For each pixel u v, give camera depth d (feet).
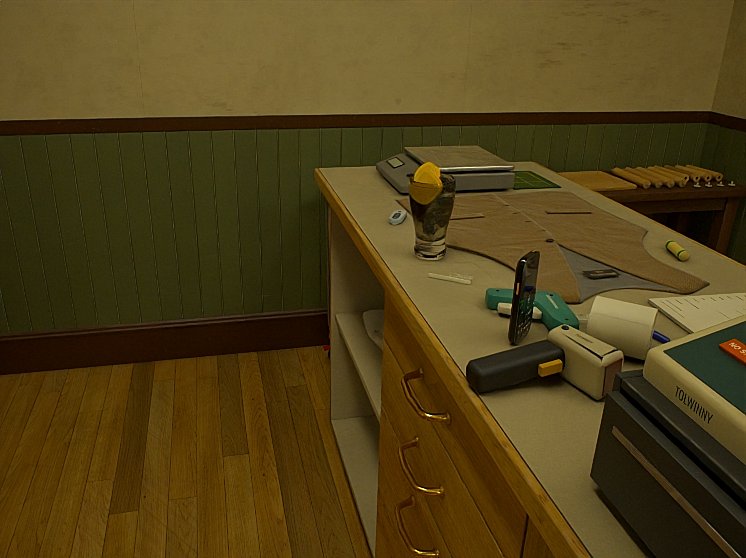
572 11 8.367
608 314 2.844
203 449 7.128
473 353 2.916
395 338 3.976
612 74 8.842
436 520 3.424
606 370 2.504
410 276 3.718
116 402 7.905
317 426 7.571
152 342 8.715
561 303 3.227
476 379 2.571
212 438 7.312
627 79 8.924
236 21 7.476
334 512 6.297
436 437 3.326
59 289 8.179
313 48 7.794
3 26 6.938
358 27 7.822
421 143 8.576
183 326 8.718
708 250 4.255
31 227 7.807
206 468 6.839
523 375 2.620
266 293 8.875
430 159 5.507
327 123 8.161
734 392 1.695
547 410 2.517
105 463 6.862
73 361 8.553
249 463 6.935
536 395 2.612
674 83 9.118
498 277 3.737
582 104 8.910
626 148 9.326
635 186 8.367
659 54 8.891
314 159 8.312
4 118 7.289
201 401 7.979
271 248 8.641
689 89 9.212
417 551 3.454
